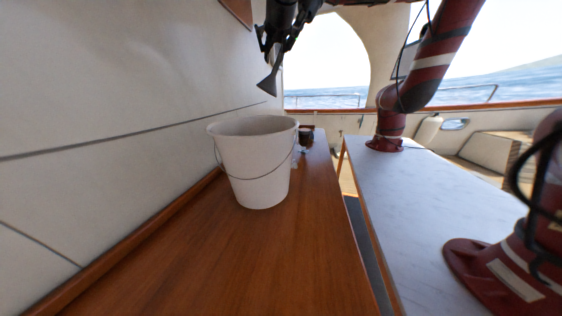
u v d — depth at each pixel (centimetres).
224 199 47.3
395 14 170.3
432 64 53.0
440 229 39.9
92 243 29.6
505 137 205.5
